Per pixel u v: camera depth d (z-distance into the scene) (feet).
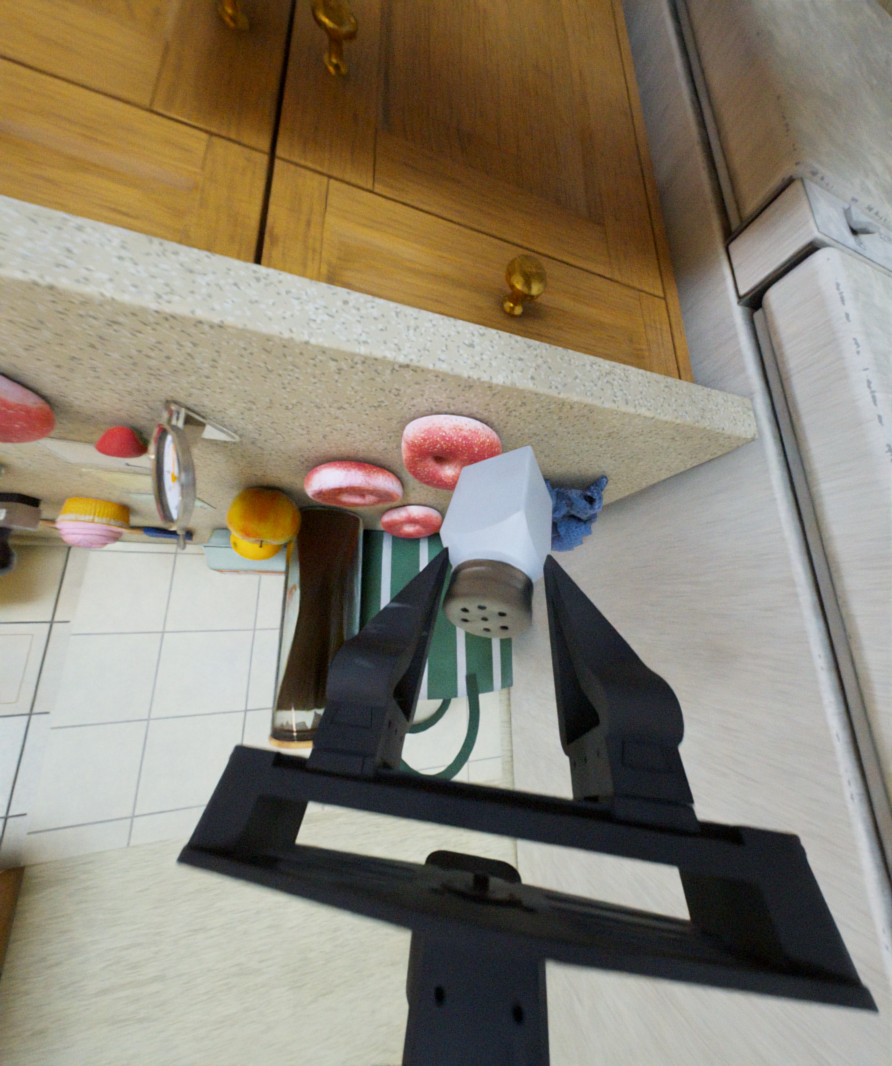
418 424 0.724
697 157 1.164
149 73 0.678
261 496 1.093
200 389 0.642
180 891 1.757
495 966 0.213
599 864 1.463
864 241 0.926
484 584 0.402
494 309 0.847
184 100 0.689
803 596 0.836
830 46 1.190
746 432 0.845
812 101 1.000
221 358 0.565
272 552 1.445
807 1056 0.789
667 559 1.206
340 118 0.810
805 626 0.827
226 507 1.361
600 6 1.364
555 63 1.188
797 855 0.229
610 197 1.102
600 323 0.995
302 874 0.226
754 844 0.233
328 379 0.619
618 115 1.229
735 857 0.229
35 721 1.698
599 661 0.323
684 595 1.137
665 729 0.265
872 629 0.721
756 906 0.221
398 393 0.661
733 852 0.231
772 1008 0.856
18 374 0.596
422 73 0.952
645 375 0.767
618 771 0.261
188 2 0.742
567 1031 1.619
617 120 1.219
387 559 1.736
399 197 0.818
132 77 0.665
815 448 0.826
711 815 1.021
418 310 0.605
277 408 0.705
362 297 0.574
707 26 1.151
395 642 0.342
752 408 0.962
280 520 1.110
